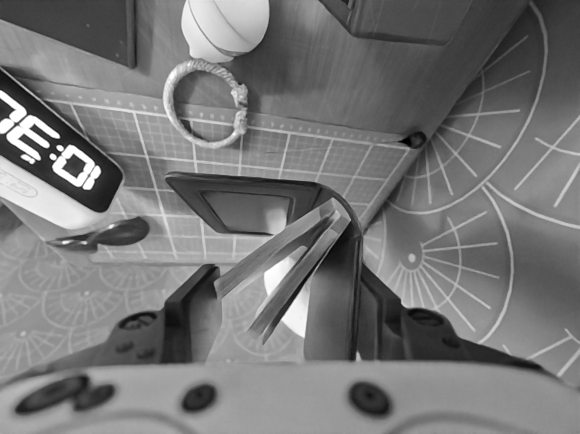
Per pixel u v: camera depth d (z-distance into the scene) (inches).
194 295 3.09
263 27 6.01
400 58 8.23
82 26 6.43
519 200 8.28
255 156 10.65
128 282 36.76
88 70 7.54
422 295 12.35
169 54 7.44
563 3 7.32
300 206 4.80
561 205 7.21
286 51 7.71
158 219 13.24
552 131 7.47
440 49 8.14
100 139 9.27
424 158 12.55
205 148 10.07
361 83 8.75
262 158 10.78
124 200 11.87
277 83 8.44
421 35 4.57
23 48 6.95
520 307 8.14
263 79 8.29
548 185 7.52
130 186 11.23
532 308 7.81
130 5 6.26
